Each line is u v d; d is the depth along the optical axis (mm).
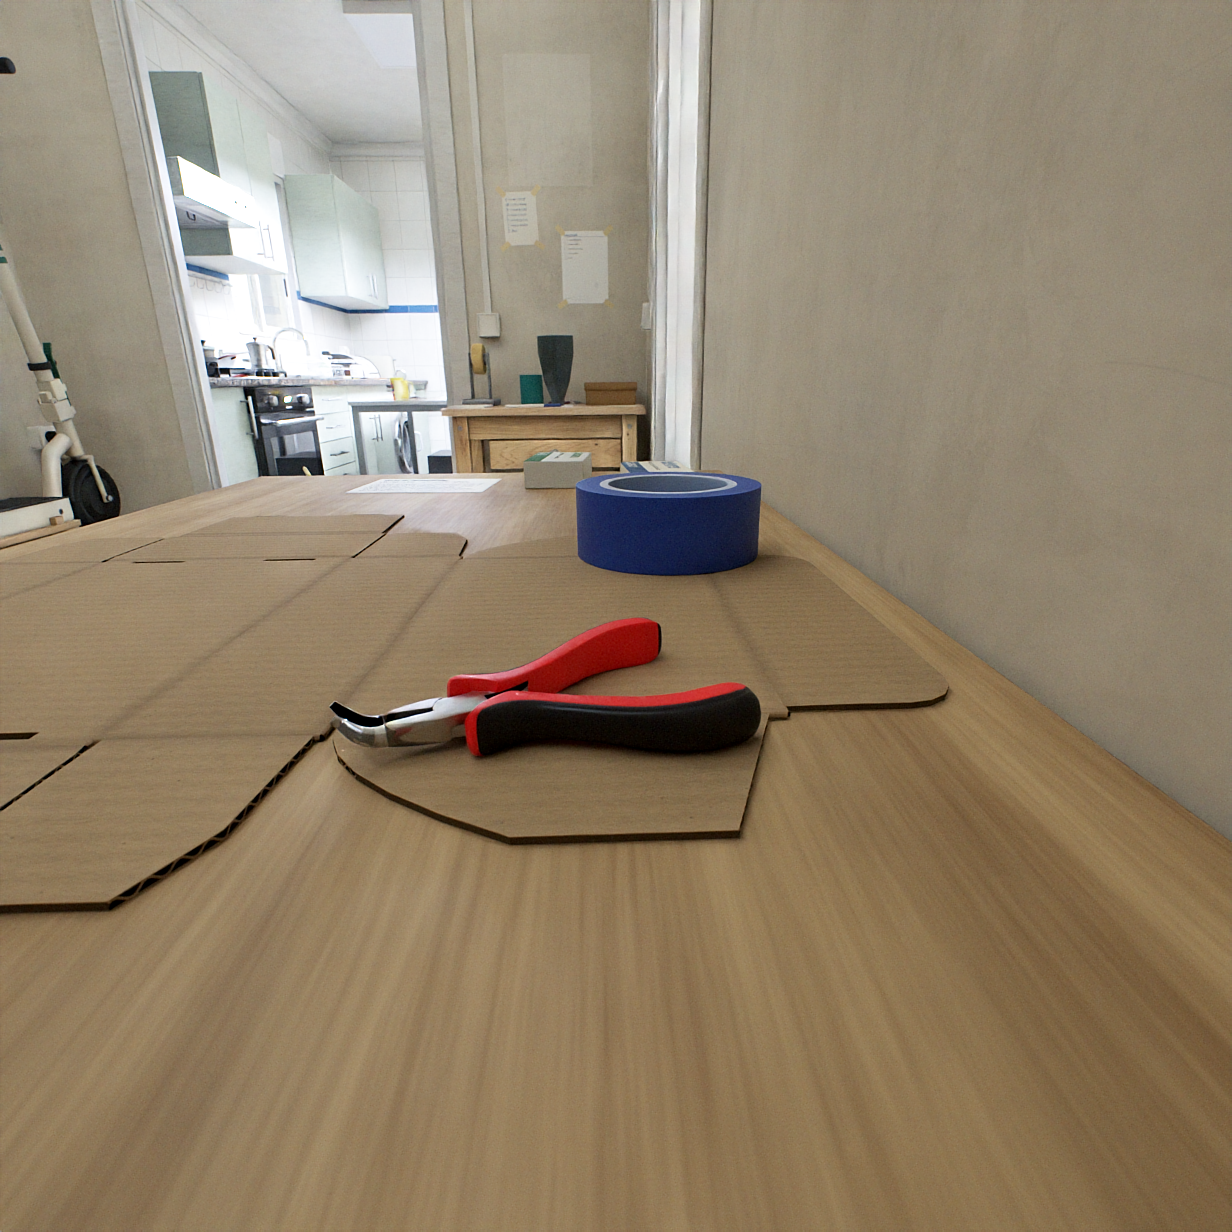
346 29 3475
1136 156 203
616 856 166
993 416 280
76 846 167
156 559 445
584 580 387
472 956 137
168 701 243
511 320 2236
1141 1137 103
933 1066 114
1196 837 171
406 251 5420
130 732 222
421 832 176
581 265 2188
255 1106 109
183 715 233
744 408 762
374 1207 95
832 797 189
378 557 444
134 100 2002
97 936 143
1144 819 178
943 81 314
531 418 2050
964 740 218
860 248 418
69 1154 102
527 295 2213
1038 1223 93
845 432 450
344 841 173
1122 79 208
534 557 441
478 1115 107
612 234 2163
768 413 654
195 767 201
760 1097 110
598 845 170
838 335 459
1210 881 156
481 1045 119
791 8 550
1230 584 176
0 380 2074
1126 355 209
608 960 136
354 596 362
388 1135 105
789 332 577
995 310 277
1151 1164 100
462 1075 114
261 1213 95
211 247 3165
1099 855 165
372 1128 106
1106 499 218
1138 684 207
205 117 2998
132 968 135
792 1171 99
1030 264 254
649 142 1844
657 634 270
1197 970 132
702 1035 120
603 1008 126
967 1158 101
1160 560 198
